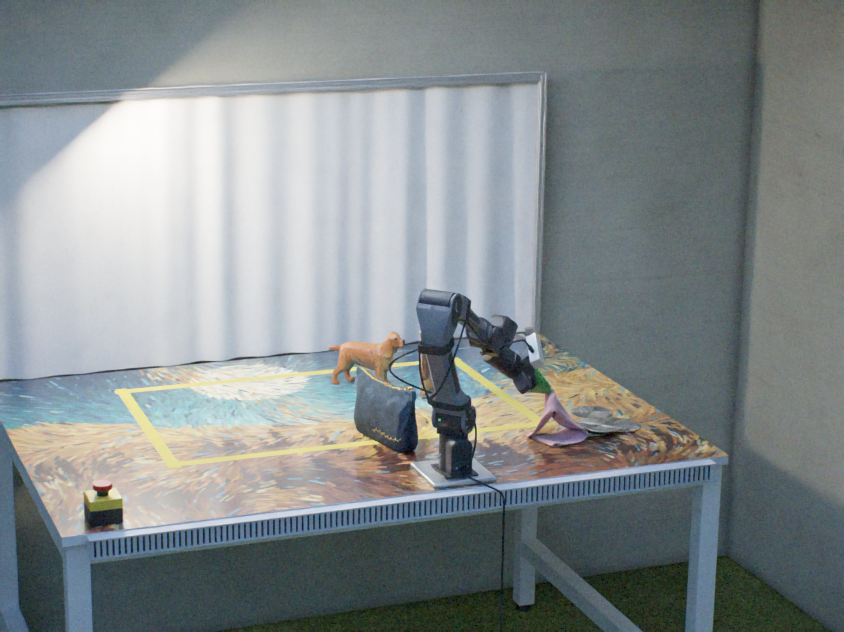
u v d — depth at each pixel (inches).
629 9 211.01
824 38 205.17
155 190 193.67
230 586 211.21
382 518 162.24
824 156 207.13
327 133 198.61
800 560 218.83
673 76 215.11
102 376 194.86
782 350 218.53
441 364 162.33
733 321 226.31
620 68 212.44
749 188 222.17
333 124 198.58
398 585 218.90
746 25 216.84
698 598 177.81
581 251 216.52
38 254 191.04
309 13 197.84
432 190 204.39
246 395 189.48
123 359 197.27
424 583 220.08
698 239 221.70
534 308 210.88
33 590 202.93
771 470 223.06
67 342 194.54
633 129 214.97
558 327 217.93
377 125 200.56
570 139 212.43
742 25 216.65
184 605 209.77
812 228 210.55
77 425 180.09
